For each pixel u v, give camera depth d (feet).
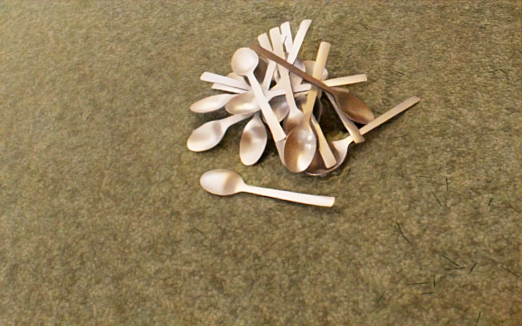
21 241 2.235
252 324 2.054
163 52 3.233
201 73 3.098
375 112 2.875
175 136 2.766
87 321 1.979
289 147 2.605
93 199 2.458
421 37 3.270
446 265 2.262
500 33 3.278
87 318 1.990
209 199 2.494
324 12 3.455
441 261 2.276
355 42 3.253
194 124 2.826
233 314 2.081
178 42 3.294
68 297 2.052
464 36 3.267
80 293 2.075
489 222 2.406
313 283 2.202
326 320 2.082
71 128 2.790
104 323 1.984
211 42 3.286
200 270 2.222
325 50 2.866
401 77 3.047
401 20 3.381
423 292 2.175
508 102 2.902
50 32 3.412
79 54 3.239
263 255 2.291
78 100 2.947
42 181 2.514
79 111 2.885
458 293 2.169
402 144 2.726
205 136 2.751
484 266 2.254
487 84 2.995
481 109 2.873
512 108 2.872
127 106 2.916
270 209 2.463
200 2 3.573
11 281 2.069
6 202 2.395
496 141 2.725
